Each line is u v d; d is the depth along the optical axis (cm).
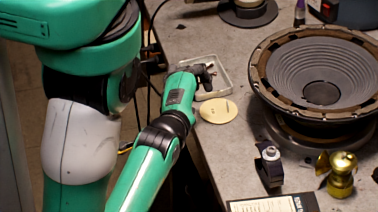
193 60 221.0
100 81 133.6
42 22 123.5
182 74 190.5
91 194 141.8
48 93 138.1
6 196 161.6
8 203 162.8
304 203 190.1
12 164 158.6
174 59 224.3
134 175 169.6
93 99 135.2
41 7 122.5
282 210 188.8
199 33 231.4
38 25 124.0
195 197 227.5
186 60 220.4
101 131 138.0
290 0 240.8
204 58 221.6
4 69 147.7
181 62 220.3
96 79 133.8
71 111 136.8
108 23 129.1
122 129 338.8
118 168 324.7
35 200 314.5
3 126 152.7
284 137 200.6
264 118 206.2
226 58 224.2
